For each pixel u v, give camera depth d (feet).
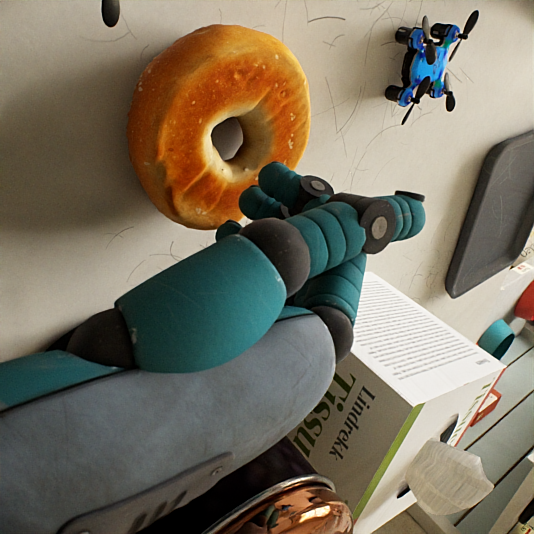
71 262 0.689
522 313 4.607
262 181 0.592
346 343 0.423
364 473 0.798
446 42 0.887
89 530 0.290
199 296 0.336
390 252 1.249
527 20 1.100
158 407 0.304
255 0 0.662
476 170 1.315
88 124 0.606
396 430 0.750
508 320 4.722
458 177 1.272
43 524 0.270
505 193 1.474
